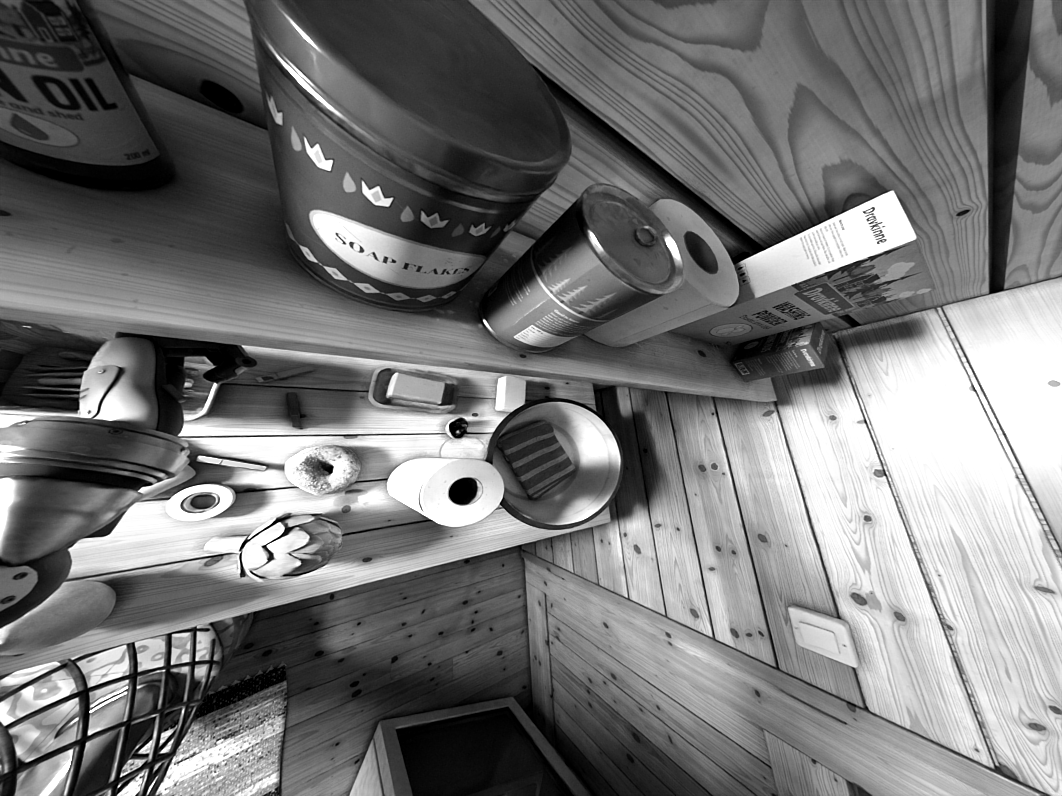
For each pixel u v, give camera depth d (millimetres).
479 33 108
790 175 220
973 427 431
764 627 607
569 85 159
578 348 265
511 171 98
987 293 430
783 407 614
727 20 137
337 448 459
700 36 142
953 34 145
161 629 347
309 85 78
